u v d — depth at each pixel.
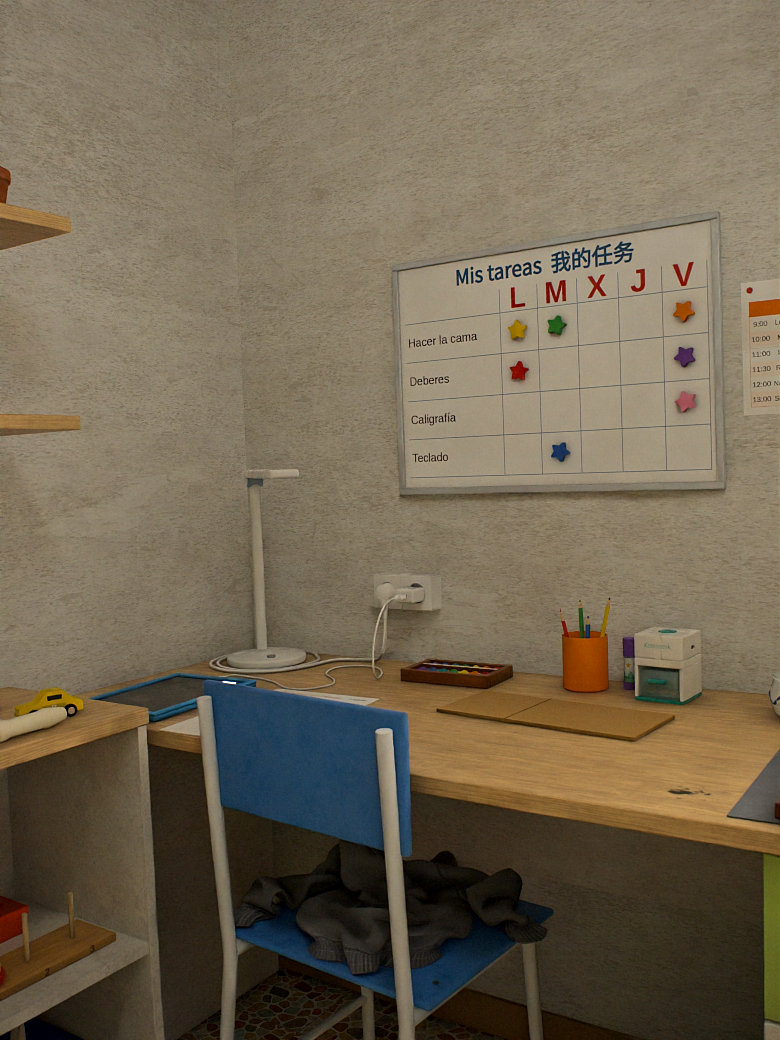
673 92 1.611
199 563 2.052
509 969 1.886
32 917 1.575
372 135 1.939
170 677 1.825
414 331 1.900
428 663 1.822
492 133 1.796
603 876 1.700
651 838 1.648
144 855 1.474
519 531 1.817
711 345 1.593
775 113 1.527
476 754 1.312
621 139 1.665
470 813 1.840
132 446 1.903
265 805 1.352
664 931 1.710
